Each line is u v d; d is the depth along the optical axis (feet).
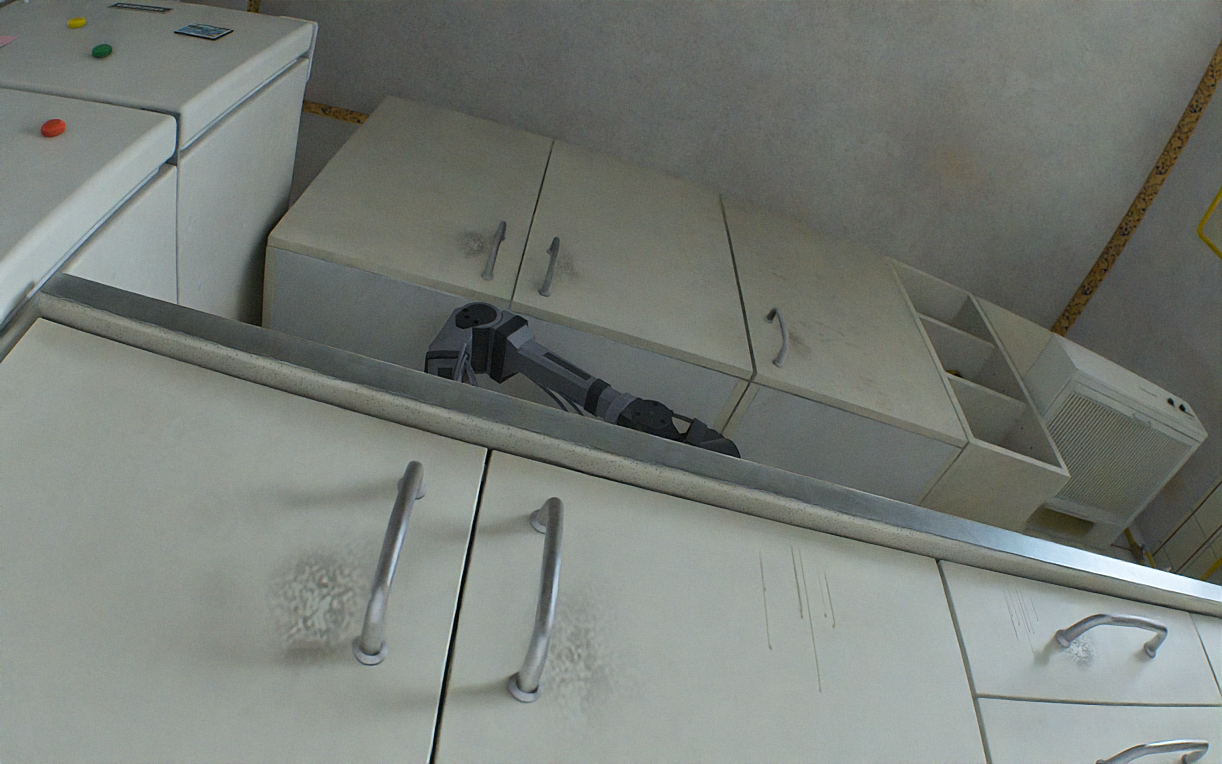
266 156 3.306
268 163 3.371
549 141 5.347
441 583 1.502
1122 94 6.610
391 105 5.041
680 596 1.679
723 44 6.824
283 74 3.172
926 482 4.476
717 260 4.778
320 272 3.636
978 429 5.137
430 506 1.634
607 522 1.772
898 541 2.029
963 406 5.002
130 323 1.617
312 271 3.632
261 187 3.388
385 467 1.669
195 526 1.377
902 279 6.005
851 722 1.555
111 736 1.006
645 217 4.894
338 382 1.726
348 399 1.750
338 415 1.730
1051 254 8.075
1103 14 6.047
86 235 1.910
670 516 1.851
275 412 1.667
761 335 4.276
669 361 3.945
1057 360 4.870
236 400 1.649
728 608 1.696
